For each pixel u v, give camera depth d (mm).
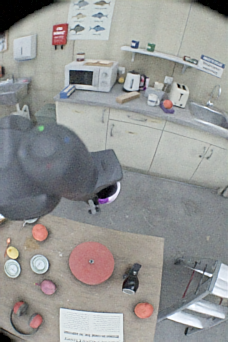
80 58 1420
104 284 735
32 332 487
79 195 290
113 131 1689
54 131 187
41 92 1955
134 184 2089
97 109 1514
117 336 563
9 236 778
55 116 1845
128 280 653
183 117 1474
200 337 1045
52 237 836
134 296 715
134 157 1917
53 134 186
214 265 868
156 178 2200
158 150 1796
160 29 1230
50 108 1952
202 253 1654
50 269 730
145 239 915
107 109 1505
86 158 221
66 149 186
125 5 1027
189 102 1750
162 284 1416
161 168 1987
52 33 1292
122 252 853
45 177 177
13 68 1616
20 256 729
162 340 1042
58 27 1208
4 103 1671
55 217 909
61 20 1160
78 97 1434
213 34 1121
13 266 678
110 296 701
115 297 701
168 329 1122
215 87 1559
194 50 1349
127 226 1749
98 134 1737
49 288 616
